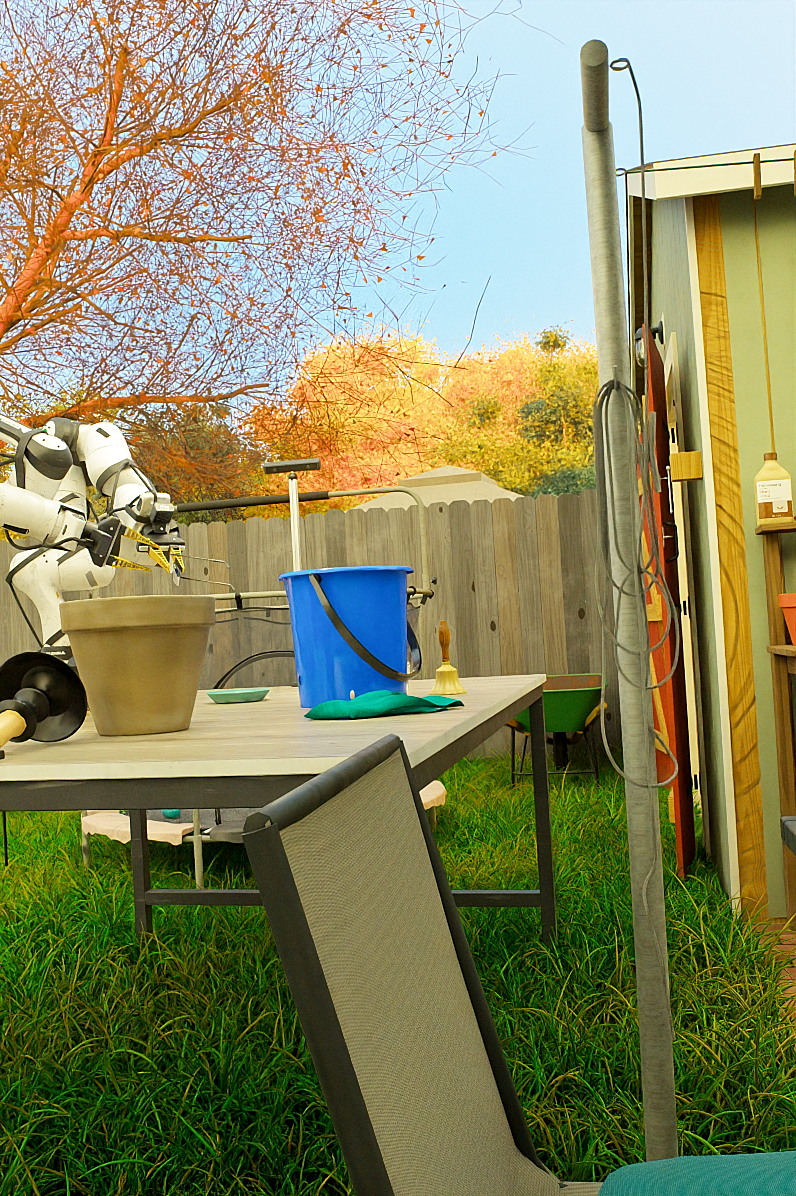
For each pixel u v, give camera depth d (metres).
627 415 1.452
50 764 1.239
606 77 1.373
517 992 2.568
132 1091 1.944
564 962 2.750
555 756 6.221
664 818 4.293
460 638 6.804
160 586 7.251
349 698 1.953
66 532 1.983
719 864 3.626
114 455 2.460
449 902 0.982
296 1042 2.410
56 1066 2.045
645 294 1.364
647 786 1.433
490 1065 0.970
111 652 1.552
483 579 6.782
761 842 3.122
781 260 3.143
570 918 2.965
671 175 3.051
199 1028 2.290
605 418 1.477
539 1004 2.374
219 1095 1.862
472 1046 0.929
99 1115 1.954
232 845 4.570
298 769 1.165
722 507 3.166
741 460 3.157
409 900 0.869
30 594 2.515
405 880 0.875
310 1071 2.163
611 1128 1.786
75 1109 1.913
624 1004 2.396
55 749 1.423
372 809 0.836
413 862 0.921
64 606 1.580
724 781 3.283
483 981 2.623
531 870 3.644
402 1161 0.640
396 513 6.913
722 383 3.173
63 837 4.862
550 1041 2.171
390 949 0.767
